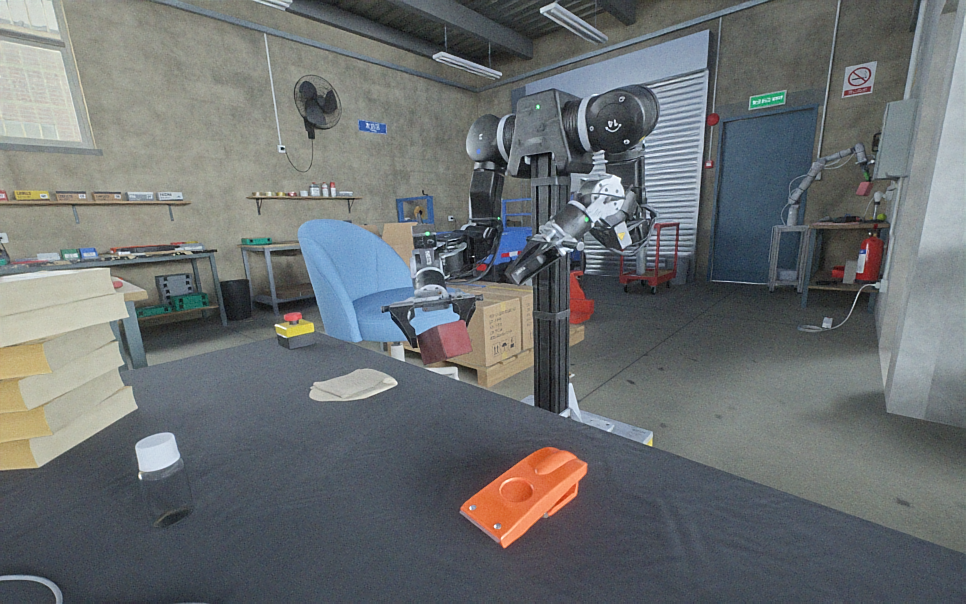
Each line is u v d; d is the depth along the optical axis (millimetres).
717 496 433
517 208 7568
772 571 342
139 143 4199
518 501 395
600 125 734
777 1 4643
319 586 346
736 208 5338
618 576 343
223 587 349
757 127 5031
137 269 4307
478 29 5794
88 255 3714
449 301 721
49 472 529
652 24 5521
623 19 5528
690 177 5533
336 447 559
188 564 374
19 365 526
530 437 563
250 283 5065
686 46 5140
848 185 4545
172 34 4290
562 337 924
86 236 3991
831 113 4525
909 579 329
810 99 4613
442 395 708
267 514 435
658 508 419
